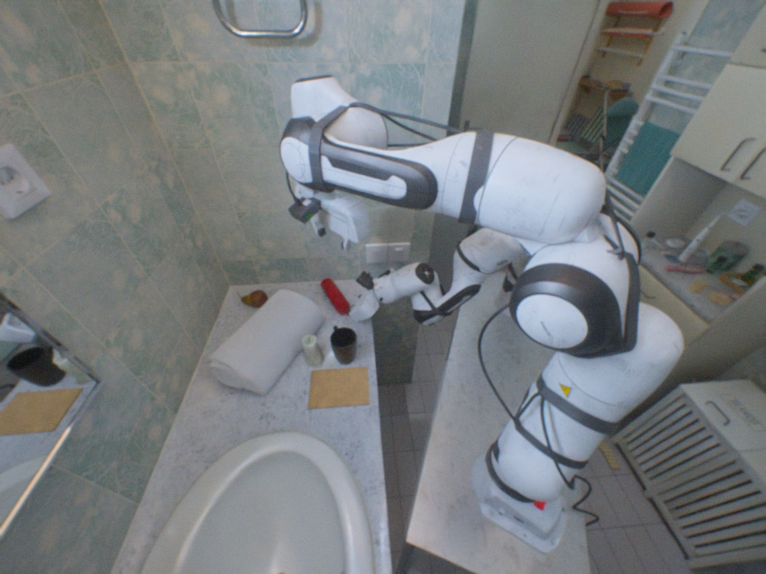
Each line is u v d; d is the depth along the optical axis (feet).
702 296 4.037
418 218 3.676
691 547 4.244
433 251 7.495
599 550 4.418
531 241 1.245
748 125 3.323
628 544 4.472
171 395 2.780
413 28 2.480
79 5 2.060
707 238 4.770
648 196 4.544
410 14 2.421
